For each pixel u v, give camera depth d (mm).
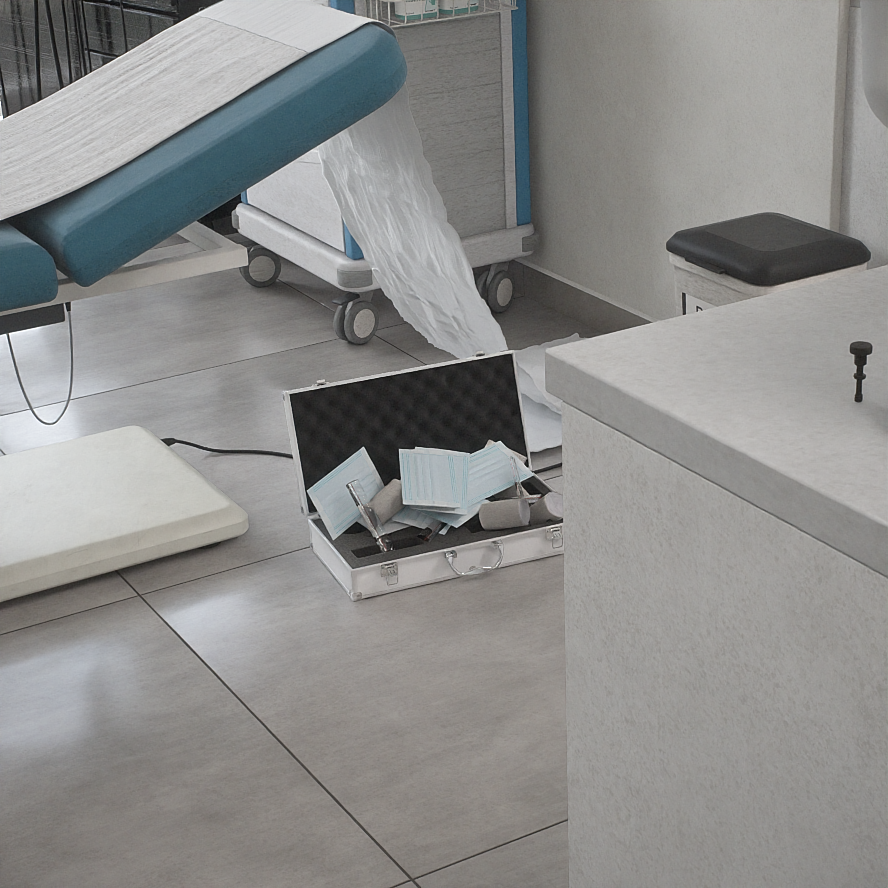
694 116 3703
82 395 3942
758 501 1288
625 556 1459
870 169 3323
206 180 2891
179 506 3225
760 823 1379
